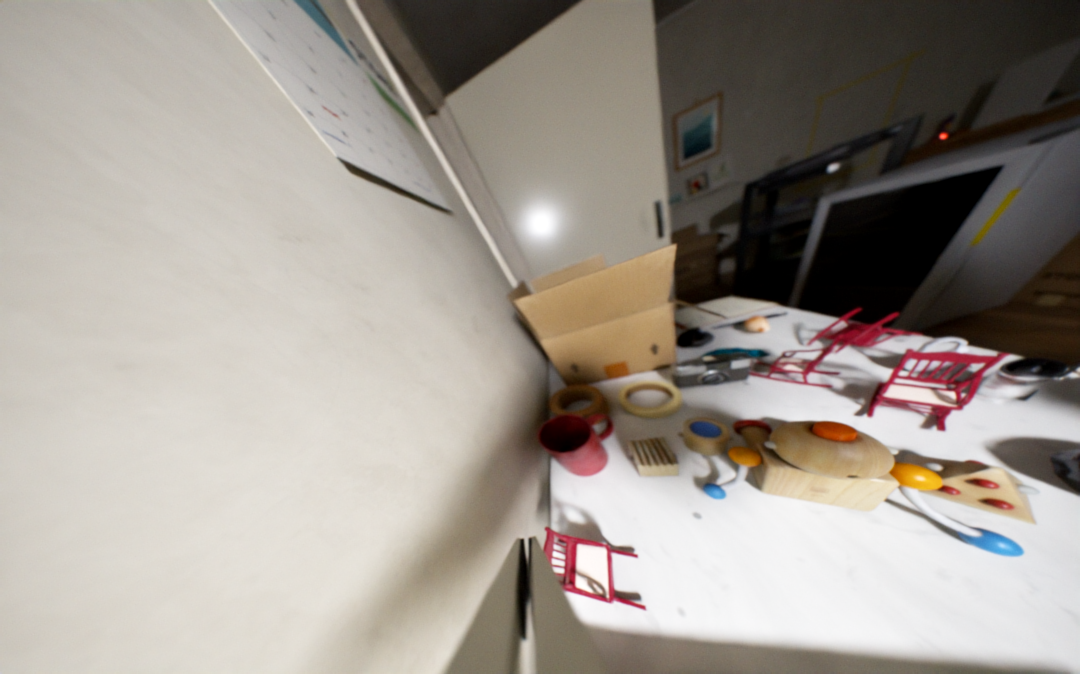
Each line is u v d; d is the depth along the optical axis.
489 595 0.074
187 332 0.090
